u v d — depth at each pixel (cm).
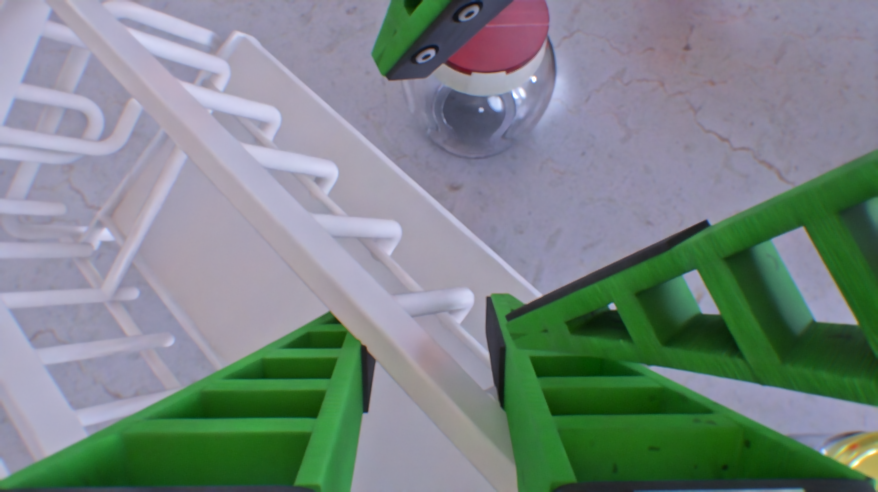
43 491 6.8
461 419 10.1
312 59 47.0
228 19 47.8
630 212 44.0
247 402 9.2
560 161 45.0
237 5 48.2
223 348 20.7
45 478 7.2
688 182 44.8
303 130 20.9
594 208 44.1
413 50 9.2
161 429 8.1
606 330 8.3
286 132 21.1
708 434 8.2
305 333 11.4
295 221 12.4
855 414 40.4
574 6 48.8
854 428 40.1
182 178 22.5
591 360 10.5
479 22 9.2
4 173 43.9
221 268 21.2
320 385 9.3
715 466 8.4
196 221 21.9
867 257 5.9
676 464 8.3
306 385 9.3
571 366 10.5
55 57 46.6
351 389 9.6
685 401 9.0
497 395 11.3
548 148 45.3
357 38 47.6
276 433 8.1
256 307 20.5
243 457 8.1
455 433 10.2
